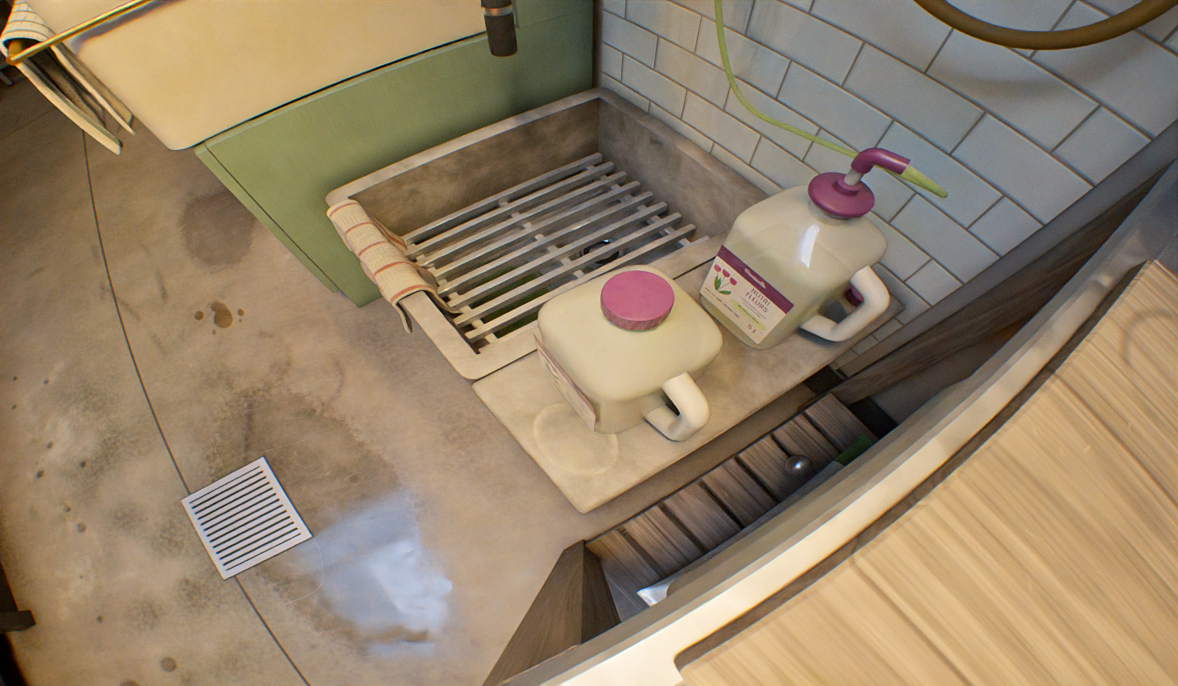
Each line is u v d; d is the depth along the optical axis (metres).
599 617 0.249
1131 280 0.173
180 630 0.822
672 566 0.744
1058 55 0.311
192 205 1.341
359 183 0.795
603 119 0.925
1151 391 0.147
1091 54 0.288
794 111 0.606
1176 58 0.237
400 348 1.111
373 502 0.957
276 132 0.654
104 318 1.171
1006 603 0.119
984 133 0.421
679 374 0.428
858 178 0.399
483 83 0.780
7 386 1.081
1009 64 0.352
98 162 1.479
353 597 0.869
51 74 0.479
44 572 0.859
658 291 0.387
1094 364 0.153
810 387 1.036
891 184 0.563
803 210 0.462
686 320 0.423
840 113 0.551
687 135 0.820
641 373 0.414
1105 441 0.140
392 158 0.825
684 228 0.910
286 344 1.121
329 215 0.765
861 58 0.472
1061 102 0.337
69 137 1.576
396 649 0.823
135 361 1.109
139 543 0.905
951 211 0.517
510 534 0.928
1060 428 0.143
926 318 0.668
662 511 0.787
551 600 0.310
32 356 1.122
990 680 0.108
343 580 0.885
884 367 0.712
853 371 0.898
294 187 0.761
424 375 1.081
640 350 0.410
